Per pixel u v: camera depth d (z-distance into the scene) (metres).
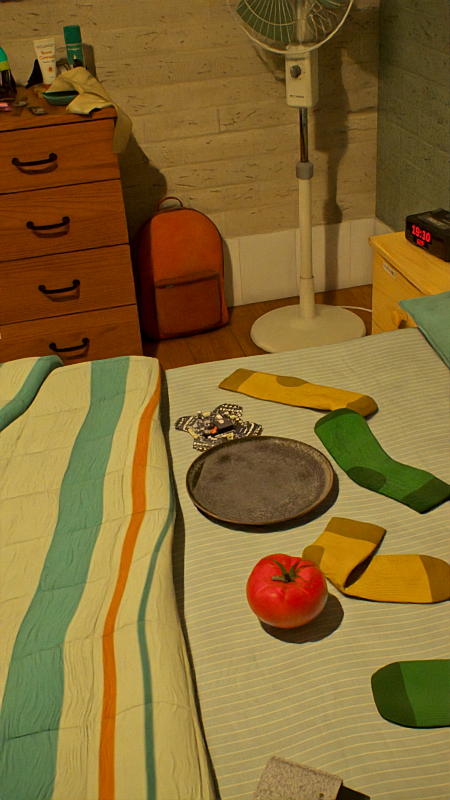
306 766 0.894
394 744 0.912
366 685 0.980
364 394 1.510
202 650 1.039
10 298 2.516
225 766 0.903
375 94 2.936
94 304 2.584
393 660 1.008
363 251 3.193
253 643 1.043
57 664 0.982
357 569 1.129
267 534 1.211
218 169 2.934
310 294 2.869
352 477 1.301
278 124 2.908
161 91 2.772
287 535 1.207
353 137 2.989
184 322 2.932
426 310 1.603
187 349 2.918
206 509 1.241
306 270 2.830
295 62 2.503
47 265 2.495
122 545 1.156
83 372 1.552
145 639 0.992
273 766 0.894
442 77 2.477
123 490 1.258
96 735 0.909
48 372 1.549
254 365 1.612
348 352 1.635
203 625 1.073
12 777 0.874
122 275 2.561
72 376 1.544
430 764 0.890
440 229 1.972
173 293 2.879
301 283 2.858
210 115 2.843
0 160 2.329
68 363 2.655
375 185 3.092
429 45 2.520
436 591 1.086
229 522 1.239
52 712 0.936
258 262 3.118
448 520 1.212
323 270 3.192
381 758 0.899
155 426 1.375
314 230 3.109
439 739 0.914
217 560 1.172
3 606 1.082
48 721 0.927
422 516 1.223
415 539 1.183
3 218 2.403
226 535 1.215
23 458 1.357
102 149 2.377
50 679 0.967
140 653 0.978
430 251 2.005
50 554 1.160
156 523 1.174
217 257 2.919
